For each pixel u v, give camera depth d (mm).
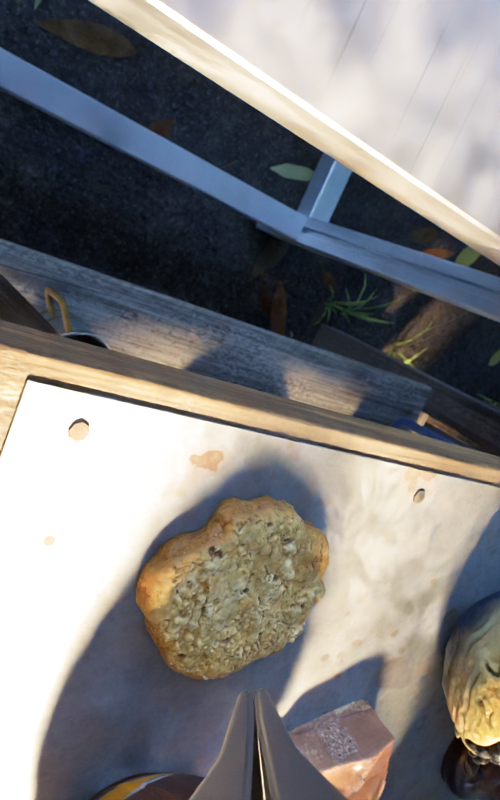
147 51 956
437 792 435
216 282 1148
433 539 328
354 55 255
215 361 842
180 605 244
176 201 1060
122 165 999
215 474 247
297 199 1164
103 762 275
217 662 264
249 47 235
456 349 1504
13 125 909
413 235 1317
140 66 959
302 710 329
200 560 242
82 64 922
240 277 1167
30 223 967
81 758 268
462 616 359
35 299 705
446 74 279
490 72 289
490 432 971
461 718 331
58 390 205
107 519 232
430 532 325
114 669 259
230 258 1144
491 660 322
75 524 226
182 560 240
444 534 331
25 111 910
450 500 323
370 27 254
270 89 251
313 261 1228
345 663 332
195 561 242
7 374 197
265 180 1121
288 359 896
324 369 933
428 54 271
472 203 312
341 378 955
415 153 286
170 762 296
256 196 964
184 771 303
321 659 321
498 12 280
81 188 983
